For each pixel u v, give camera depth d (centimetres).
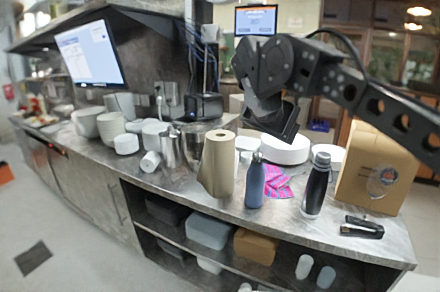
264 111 28.3
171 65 141.0
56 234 149.3
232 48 470.7
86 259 132.5
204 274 116.3
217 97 113.0
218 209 72.0
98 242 149.5
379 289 61.2
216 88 130.5
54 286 106.5
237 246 90.1
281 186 83.5
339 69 17.8
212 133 74.0
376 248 53.5
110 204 116.9
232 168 75.0
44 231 149.5
